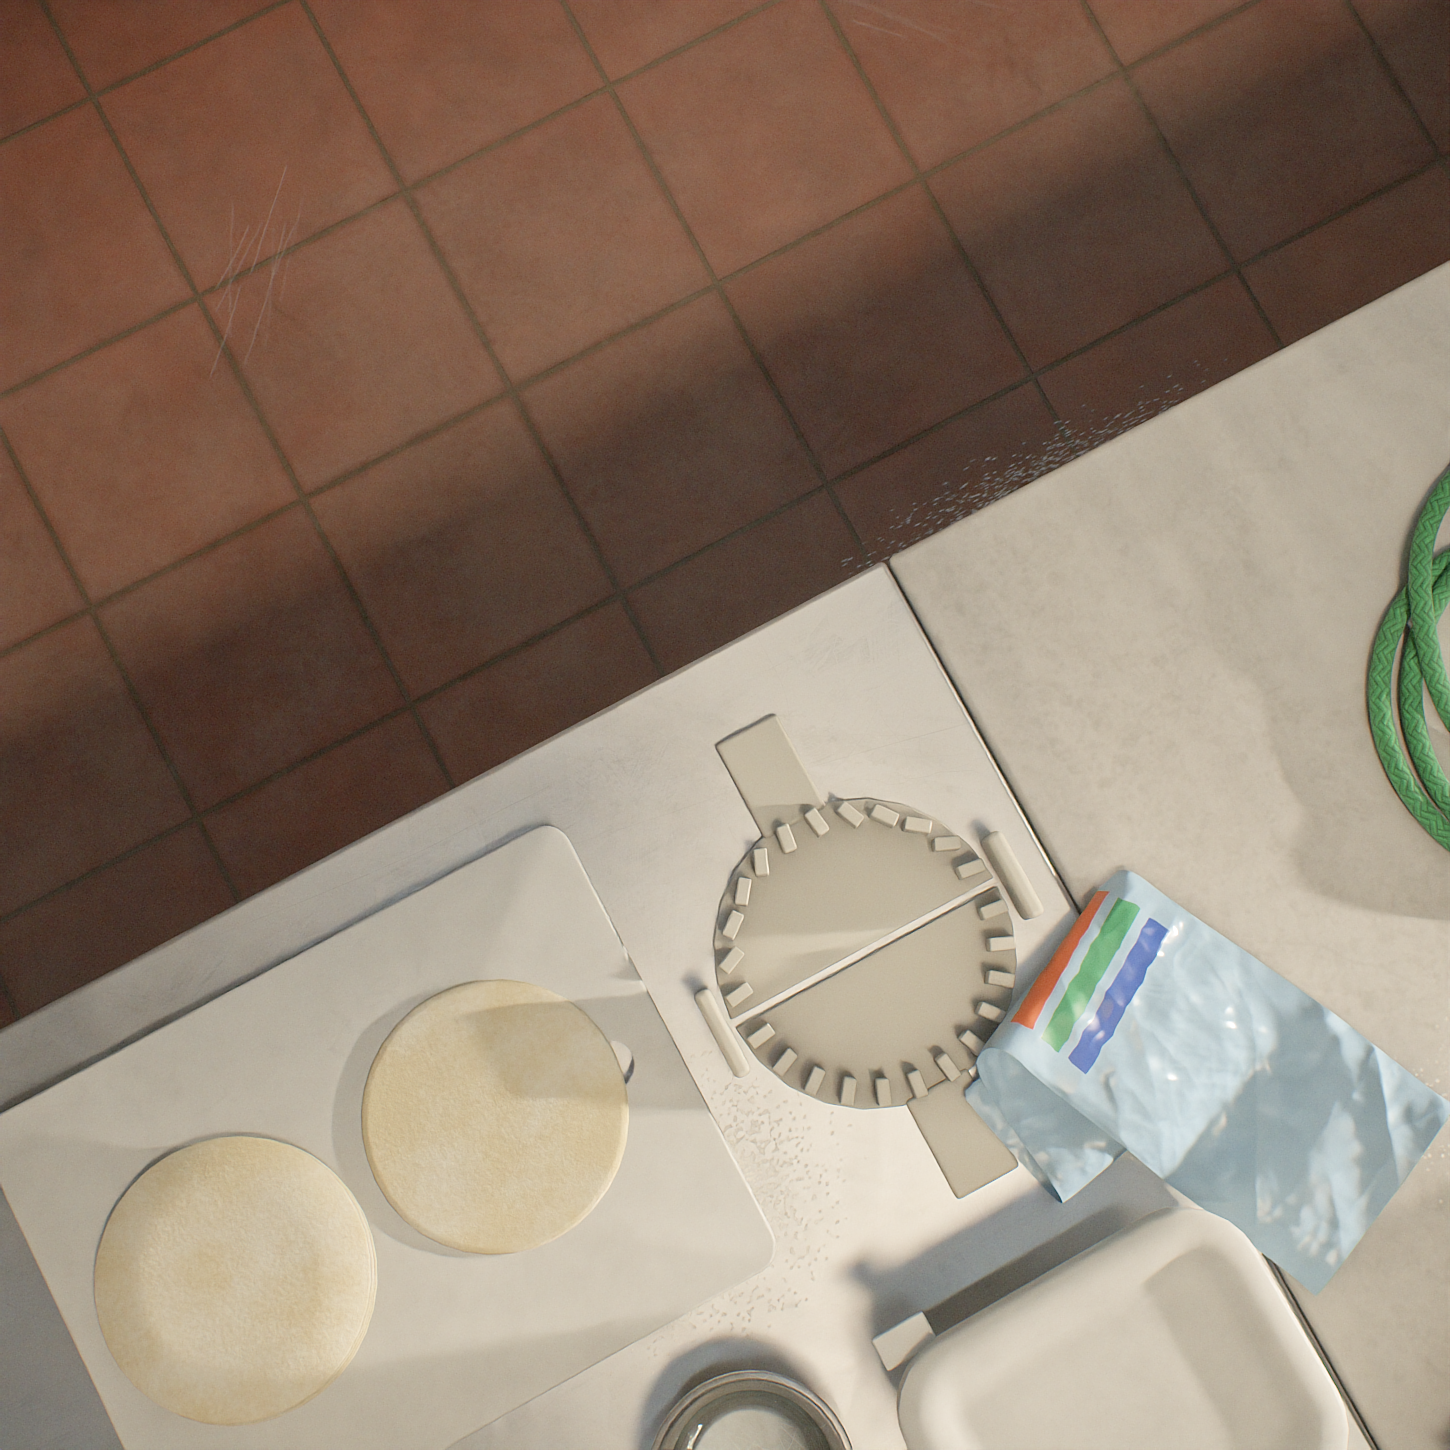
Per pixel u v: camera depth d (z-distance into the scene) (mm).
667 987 1054
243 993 1042
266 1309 1016
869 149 2021
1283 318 2001
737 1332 1034
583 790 1065
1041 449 1986
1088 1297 946
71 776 1949
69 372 1995
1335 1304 1036
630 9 2037
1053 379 1994
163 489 1982
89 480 1982
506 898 1047
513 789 1066
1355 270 2006
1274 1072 1043
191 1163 1024
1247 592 1077
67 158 2019
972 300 2003
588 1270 1026
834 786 1066
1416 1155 1024
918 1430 939
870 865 1057
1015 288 2004
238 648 1964
